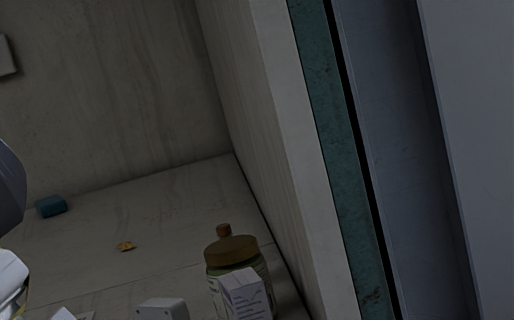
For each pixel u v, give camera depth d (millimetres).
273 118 1148
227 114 2268
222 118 2447
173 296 1617
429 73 1088
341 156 1109
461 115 1180
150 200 2237
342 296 1156
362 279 1149
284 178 1222
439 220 1179
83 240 2085
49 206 2350
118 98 2436
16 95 2436
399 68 1129
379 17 1114
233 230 1855
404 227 1182
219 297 1389
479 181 1202
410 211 1176
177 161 2479
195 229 1930
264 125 1305
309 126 1100
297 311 1416
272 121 1172
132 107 2442
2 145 829
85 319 1627
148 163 2481
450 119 1181
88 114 2447
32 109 2445
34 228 2300
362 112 1144
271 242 1730
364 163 1130
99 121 2452
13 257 676
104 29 2389
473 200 1209
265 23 1069
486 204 1210
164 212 2109
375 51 1124
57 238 2159
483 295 1243
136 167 2484
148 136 2462
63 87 2429
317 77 1085
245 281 1256
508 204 1210
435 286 1203
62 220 2295
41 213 2352
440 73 1166
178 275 1707
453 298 1207
